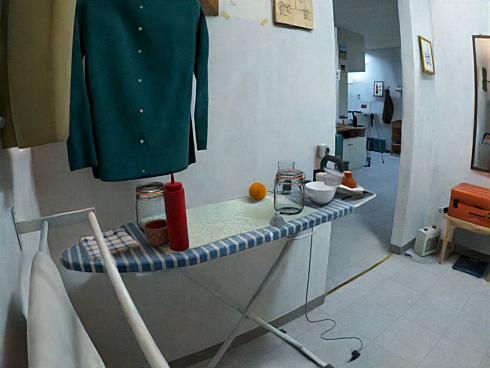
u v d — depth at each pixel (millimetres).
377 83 7497
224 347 1096
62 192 940
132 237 882
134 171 946
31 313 225
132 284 1154
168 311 1272
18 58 355
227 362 1428
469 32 1919
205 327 1406
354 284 2106
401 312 1718
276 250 1567
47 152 885
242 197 1259
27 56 362
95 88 811
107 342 1119
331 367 1312
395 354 1368
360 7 3983
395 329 1570
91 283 1051
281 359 1443
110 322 1118
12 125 405
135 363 1214
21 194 581
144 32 857
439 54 2231
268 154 1419
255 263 1504
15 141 415
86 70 810
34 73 376
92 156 849
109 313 1111
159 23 871
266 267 1552
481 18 1777
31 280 287
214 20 1135
